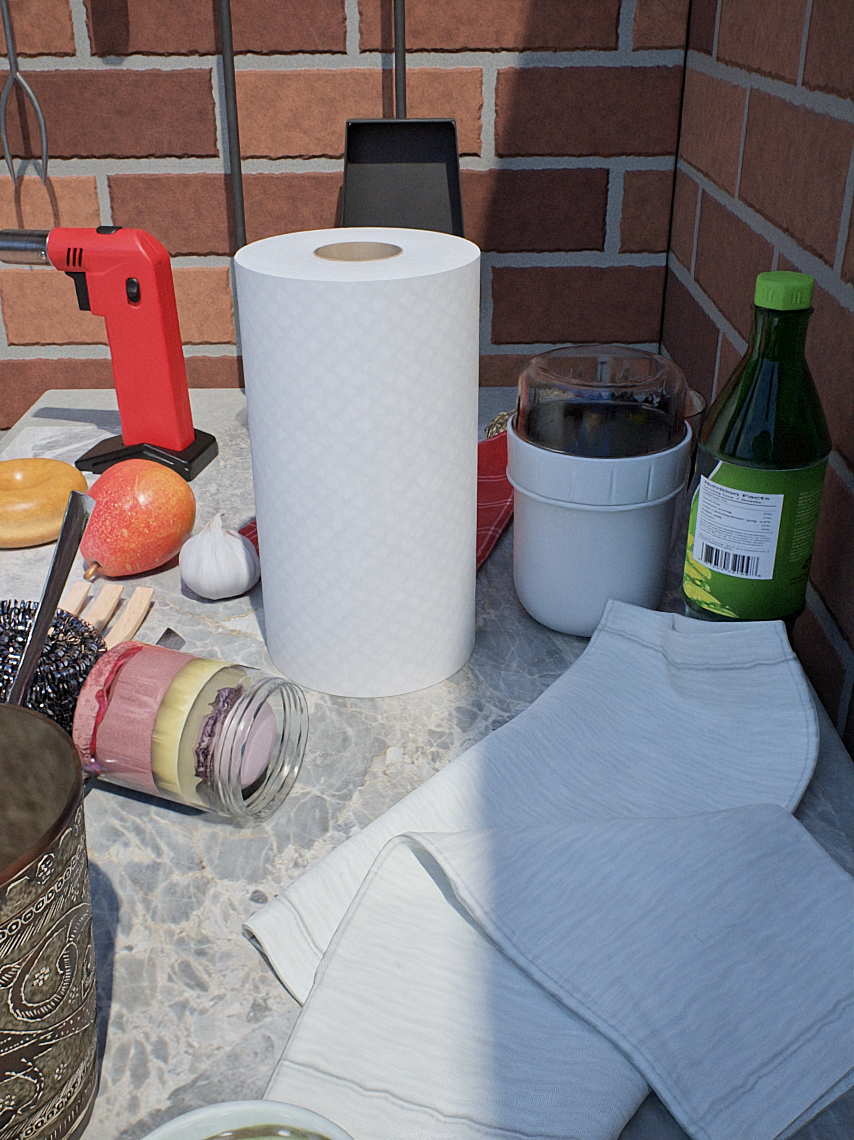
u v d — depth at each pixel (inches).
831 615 24.48
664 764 22.29
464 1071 15.89
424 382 21.86
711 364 35.15
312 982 17.51
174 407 35.10
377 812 21.40
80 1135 15.39
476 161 39.90
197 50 38.37
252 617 27.94
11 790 15.50
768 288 20.30
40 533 31.03
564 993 16.75
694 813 20.98
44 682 21.83
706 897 18.32
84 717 20.70
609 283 41.81
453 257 22.20
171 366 34.67
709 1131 15.12
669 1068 15.68
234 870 20.05
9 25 36.48
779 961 17.65
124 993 17.65
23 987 13.09
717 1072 15.85
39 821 15.52
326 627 24.11
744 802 21.14
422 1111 15.38
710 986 16.90
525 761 21.91
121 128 39.54
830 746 23.11
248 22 37.96
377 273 21.08
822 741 23.27
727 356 33.20
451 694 24.87
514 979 17.33
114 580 29.73
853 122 23.09
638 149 39.65
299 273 21.14
